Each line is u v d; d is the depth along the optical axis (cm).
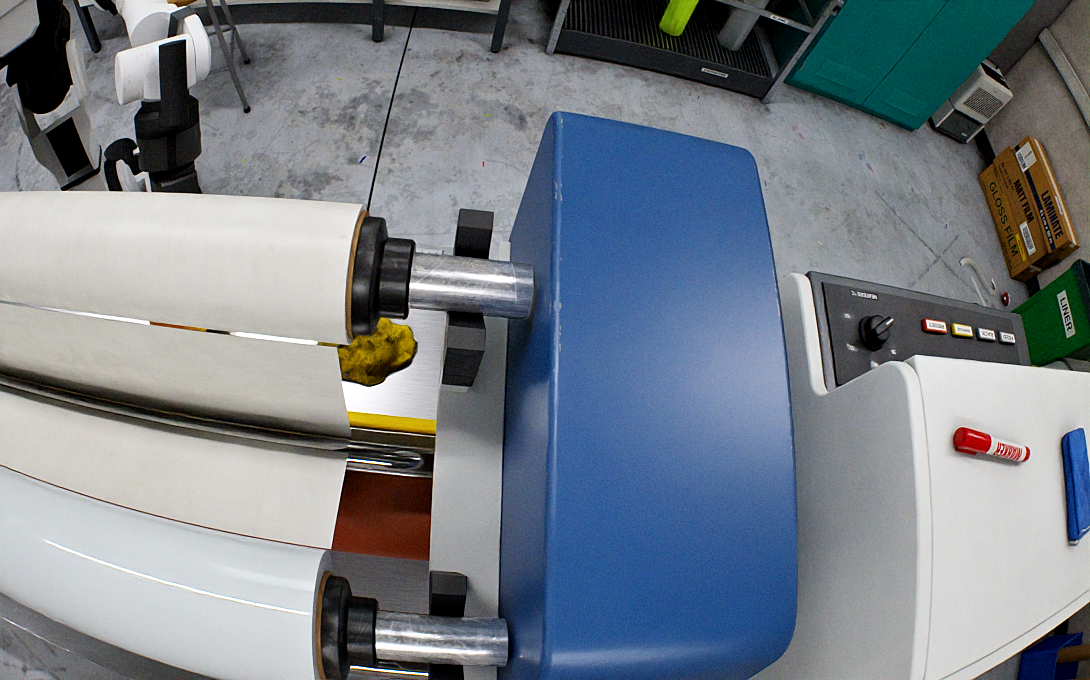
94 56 184.6
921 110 247.8
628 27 221.3
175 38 51.9
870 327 60.0
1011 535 40.4
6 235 29.5
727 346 37.1
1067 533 42.3
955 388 44.6
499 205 193.3
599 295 36.5
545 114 211.7
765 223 41.6
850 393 51.1
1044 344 204.4
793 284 63.3
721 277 38.9
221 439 47.1
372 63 206.3
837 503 50.3
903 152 257.9
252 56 198.1
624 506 32.1
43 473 35.4
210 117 184.5
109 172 99.3
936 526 39.1
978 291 235.4
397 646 34.8
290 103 192.9
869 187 238.9
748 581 31.7
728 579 31.5
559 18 206.0
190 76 54.3
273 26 205.7
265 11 208.4
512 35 225.2
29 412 40.7
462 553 45.8
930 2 182.9
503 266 40.1
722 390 35.9
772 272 40.1
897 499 41.9
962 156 276.7
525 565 35.6
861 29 208.7
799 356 60.8
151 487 39.4
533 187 47.6
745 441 35.0
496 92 211.4
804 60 233.7
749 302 38.7
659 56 223.4
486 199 193.2
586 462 32.6
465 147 199.3
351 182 185.8
